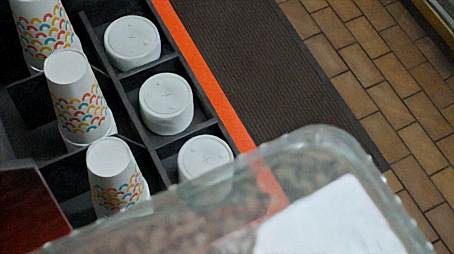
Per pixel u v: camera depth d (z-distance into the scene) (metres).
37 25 0.950
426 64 2.302
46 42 0.985
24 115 1.046
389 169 2.076
